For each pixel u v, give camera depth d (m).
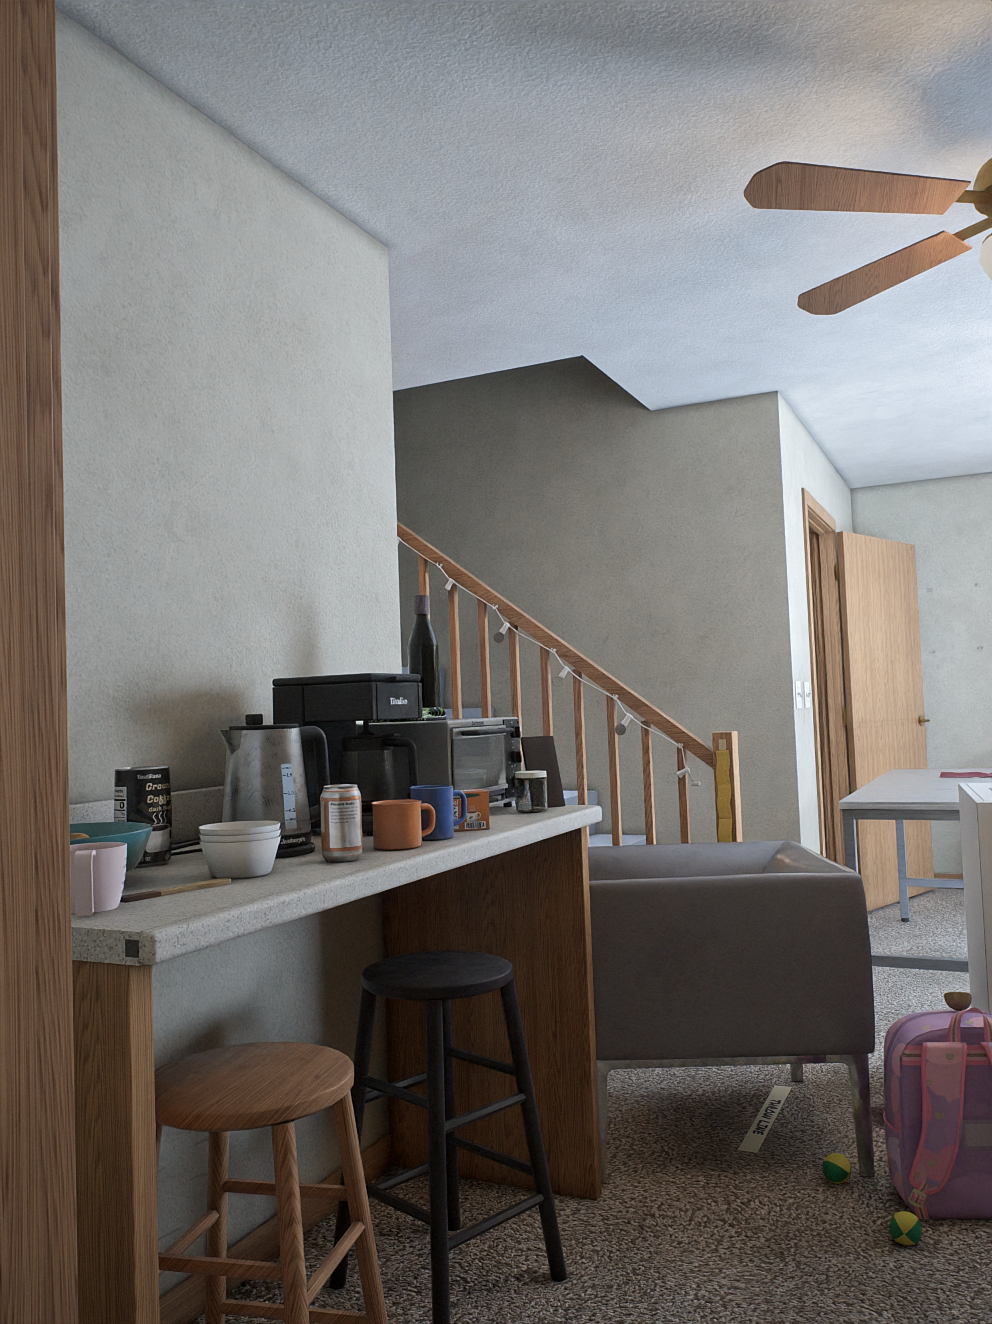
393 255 3.024
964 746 6.325
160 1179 2.003
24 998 0.668
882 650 5.975
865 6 2.011
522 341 3.769
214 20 1.982
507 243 2.974
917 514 6.474
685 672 4.615
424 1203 2.506
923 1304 2.014
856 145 2.516
